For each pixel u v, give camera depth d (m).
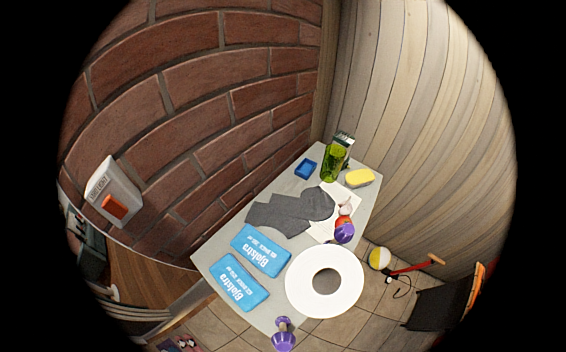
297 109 0.470
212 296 0.753
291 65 0.328
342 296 0.127
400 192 0.650
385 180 0.691
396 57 0.316
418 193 0.561
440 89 0.252
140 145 0.145
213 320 0.589
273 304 0.263
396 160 0.583
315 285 0.244
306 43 0.313
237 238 0.362
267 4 0.156
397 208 0.715
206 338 0.425
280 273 0.327
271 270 0.307
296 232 0.400
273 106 0.374
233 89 0.250
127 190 0.117
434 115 0.333
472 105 0.147
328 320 0.650
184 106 0.187
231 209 0.446
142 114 0.127
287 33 0.248
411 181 0.567
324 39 0.355
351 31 0.353
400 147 0.534
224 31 0.152
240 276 0.289
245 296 0.252
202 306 0.663
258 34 0.202
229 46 0.182
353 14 0.284
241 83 0.256
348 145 0.485
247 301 0.243
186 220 0.297
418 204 0.587
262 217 0.437
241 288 0.266
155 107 0.142
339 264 0.160
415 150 0.481
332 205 0.469
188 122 0.208
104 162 0.079
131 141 0.128
